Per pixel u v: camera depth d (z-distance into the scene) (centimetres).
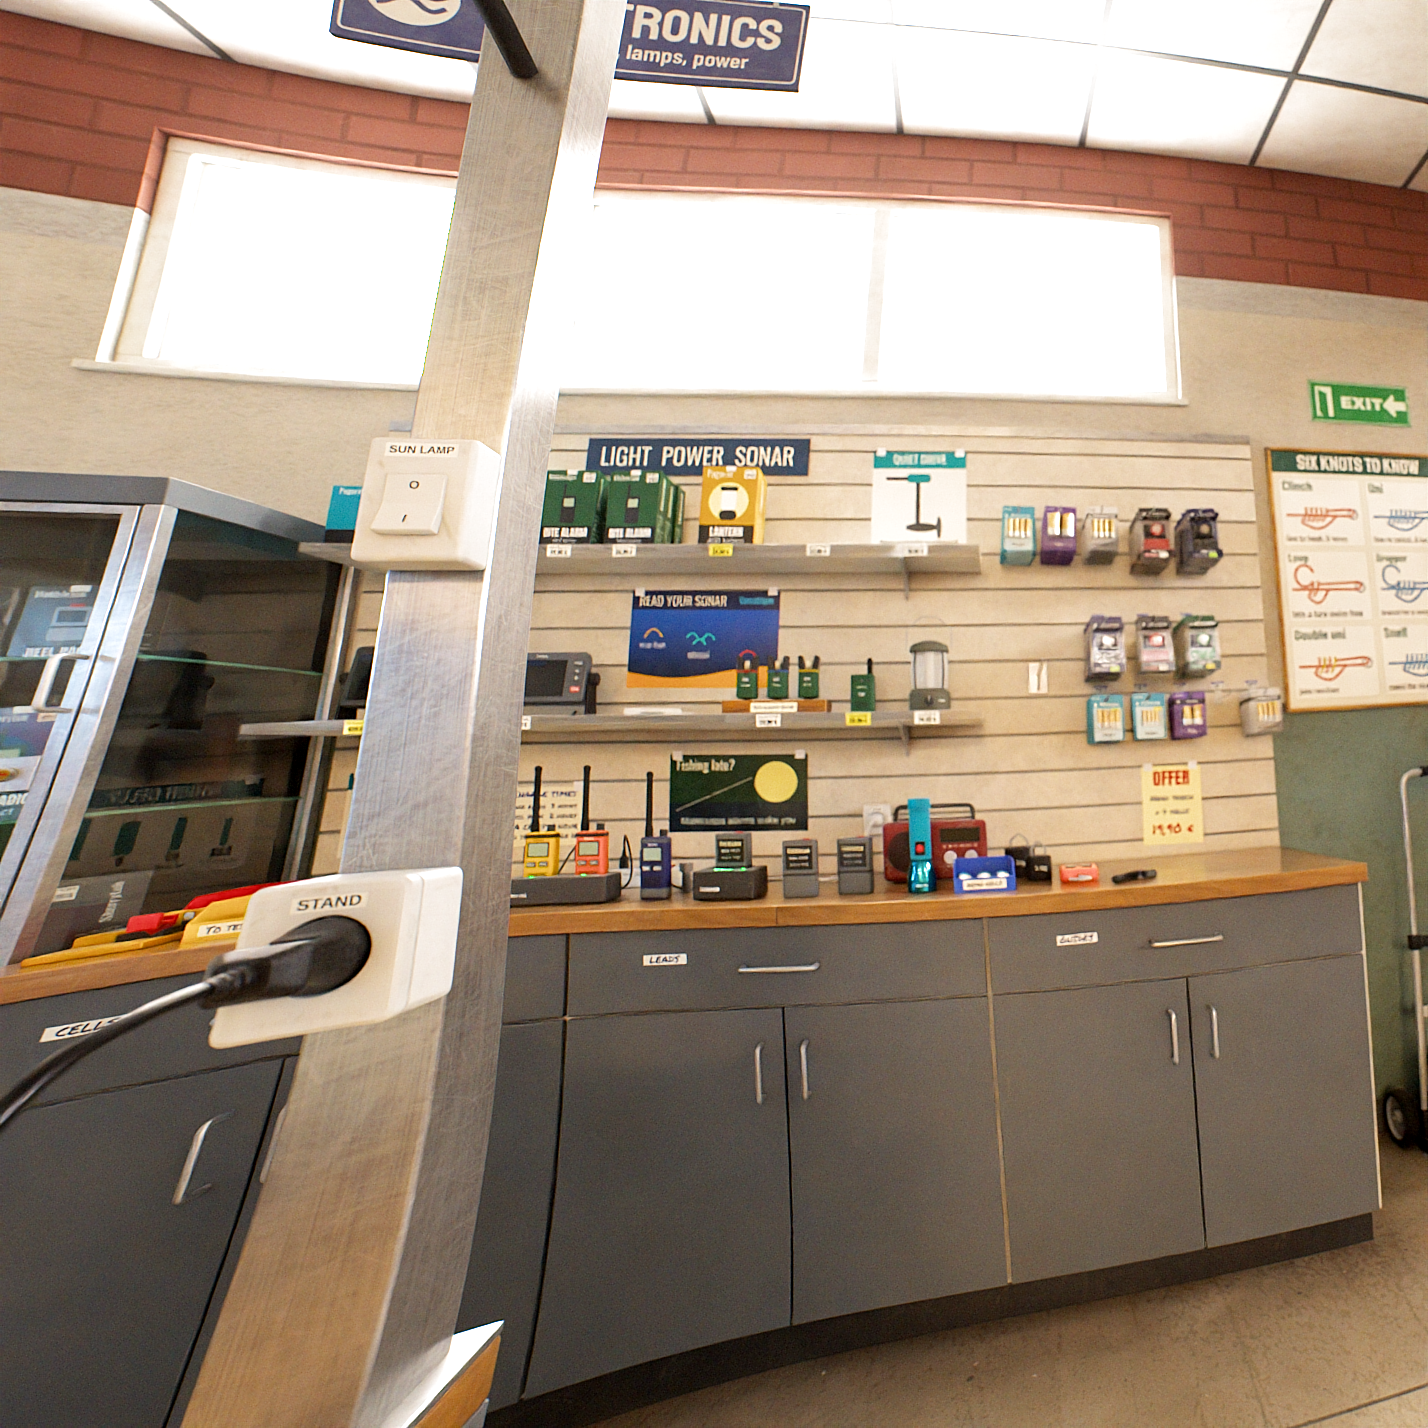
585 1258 131.3
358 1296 39.5
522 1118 133.2
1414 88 257.2
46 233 193.0
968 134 264.6
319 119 213.6
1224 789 238.7
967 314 260.0
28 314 188.5
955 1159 150.6
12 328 187.3
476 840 46.0
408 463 45.5
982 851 193.0
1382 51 241.3
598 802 194.6
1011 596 235.0
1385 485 276.0
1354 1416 122.8
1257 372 273.9
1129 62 240.7
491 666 48.2
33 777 137.8
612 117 235.7
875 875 203.5
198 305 202.4
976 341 258.9
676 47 153.2
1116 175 277.2
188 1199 120.2
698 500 217.4
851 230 255.9
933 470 236.7
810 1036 149.1
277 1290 38.9
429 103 222.1
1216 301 275.9
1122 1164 158.3
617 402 219.3
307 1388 38.6
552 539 187.0
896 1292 142.2
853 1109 148.0
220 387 193.8
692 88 229.2
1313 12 225.7
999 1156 154.4
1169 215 280.3
